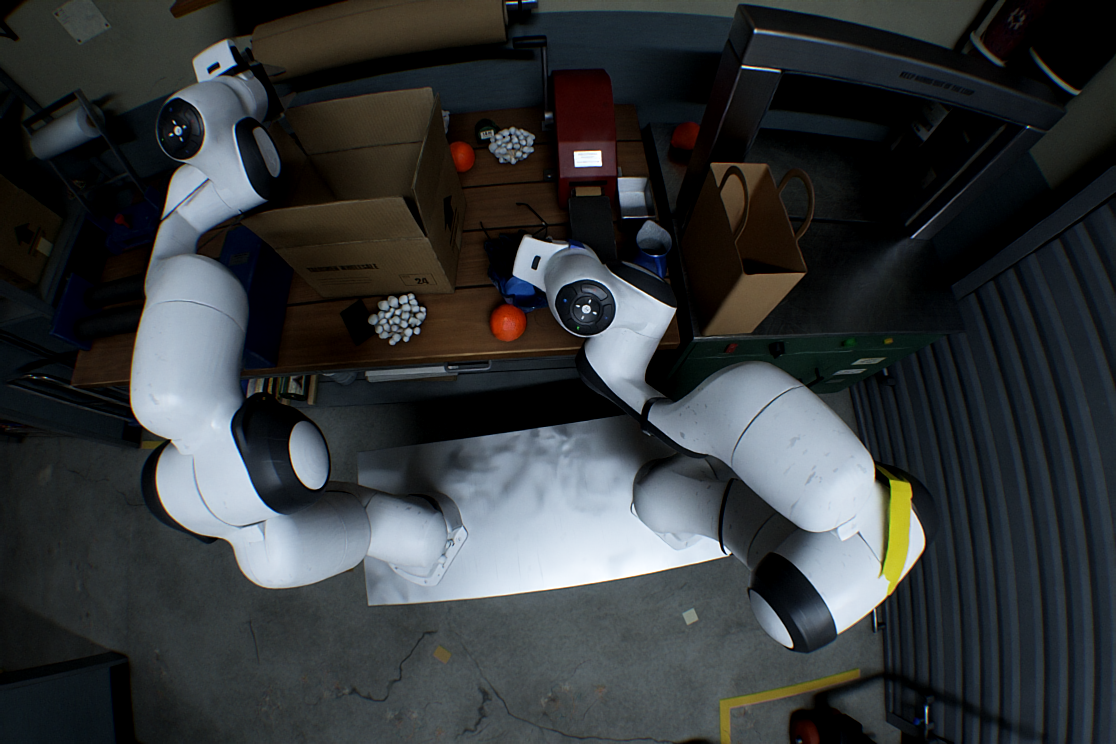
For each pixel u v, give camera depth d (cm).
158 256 37.9
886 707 130.2
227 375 34.9
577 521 99.1
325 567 44.4
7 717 71.9
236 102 41.2
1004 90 53.0
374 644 145.9
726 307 81.3
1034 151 77.7
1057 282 75.7
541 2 87.5
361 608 150.1
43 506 158.5
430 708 138.6
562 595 151.8
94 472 165.1
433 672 143.0
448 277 93.6
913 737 112.1
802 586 32.5
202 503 33.1
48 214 90.8
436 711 138.3
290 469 34.8
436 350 95.4
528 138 104.8
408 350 95.5
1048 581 75.5
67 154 95.1
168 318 30.9
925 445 129.2
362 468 103.3
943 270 101.0
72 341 91.4
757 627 145.7
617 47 100.6
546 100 97.3
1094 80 54.0
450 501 99.5
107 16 62.3
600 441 104.7
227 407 34.3
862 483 30.8
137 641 140.7
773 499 35.5
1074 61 51.3
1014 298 89.8
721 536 54.5
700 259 90.2
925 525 32.4
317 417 173.3
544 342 95.5
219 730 131.0
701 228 87.1
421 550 62.2
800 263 71.4
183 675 137.6
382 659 144.2
